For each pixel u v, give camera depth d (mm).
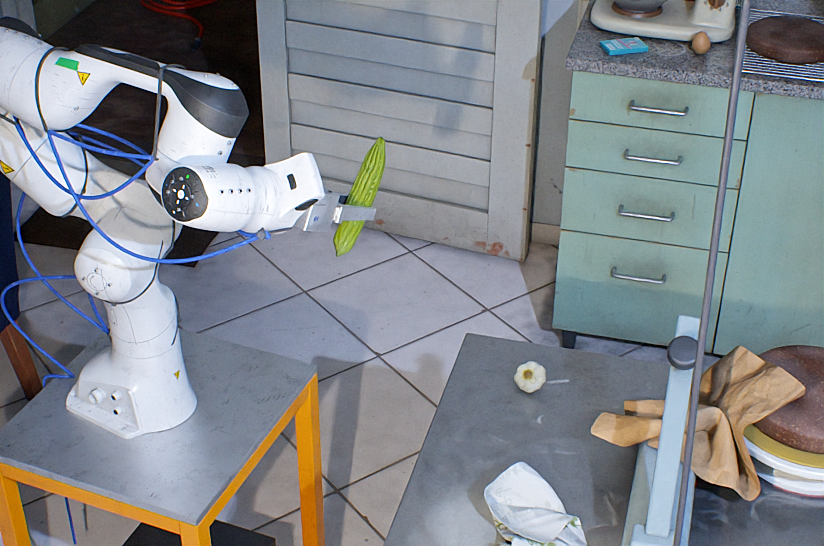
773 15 3196
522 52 3508
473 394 1986
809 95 2903
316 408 2328
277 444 3192
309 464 2379
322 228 1765
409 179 3886
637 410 1846
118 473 2041
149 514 1999
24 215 4109
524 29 3470
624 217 3204
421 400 3342
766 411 1741
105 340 2340
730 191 3091
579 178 3178
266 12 3750
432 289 3774
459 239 3911
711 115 2999
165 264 3874
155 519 2000
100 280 1893
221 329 3597
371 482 3080
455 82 3654
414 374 3434
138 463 2062
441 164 3803
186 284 3785
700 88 2970
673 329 3343
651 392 1993
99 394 2118
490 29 3526
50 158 1913
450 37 3585
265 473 3102
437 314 3668
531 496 1764
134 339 2040
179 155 1650
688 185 3111
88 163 1945
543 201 3917
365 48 3695
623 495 1799
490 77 3592
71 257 3903
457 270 3860
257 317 3647
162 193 1613
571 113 3089
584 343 3557
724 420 1759
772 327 3263
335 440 3207
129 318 2012
